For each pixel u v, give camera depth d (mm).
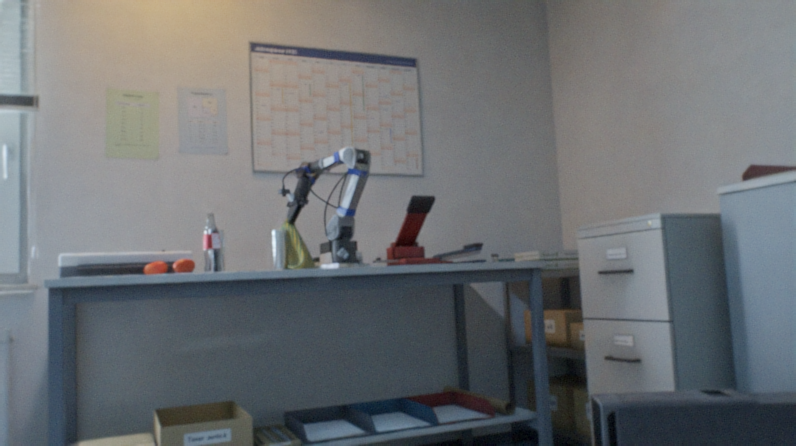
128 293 2078
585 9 3429
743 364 2105
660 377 2164
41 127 2674
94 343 2669
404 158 3289
